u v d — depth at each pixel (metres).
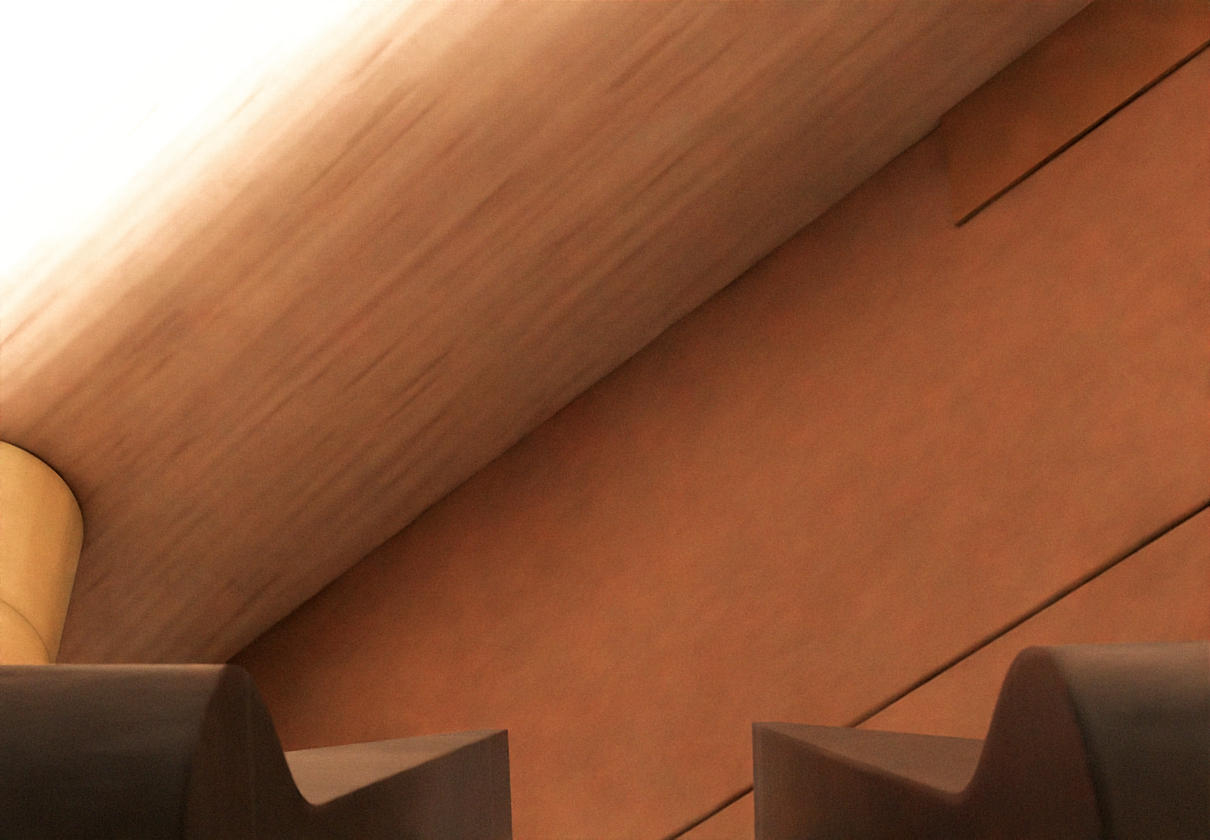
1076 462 0.293
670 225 0.374
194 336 0.396
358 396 0.398
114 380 0.403
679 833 0.309
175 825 0.096
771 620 0.320
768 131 0.364
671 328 0.383
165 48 0.369
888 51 0.354
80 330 0.398
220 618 0.427
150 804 0.096
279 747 0.110
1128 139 0.323
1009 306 0.321
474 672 0.367
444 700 0.369
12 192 0.386
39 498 0.407
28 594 0.393
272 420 0.403
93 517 0.419
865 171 0.365
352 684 0.393
